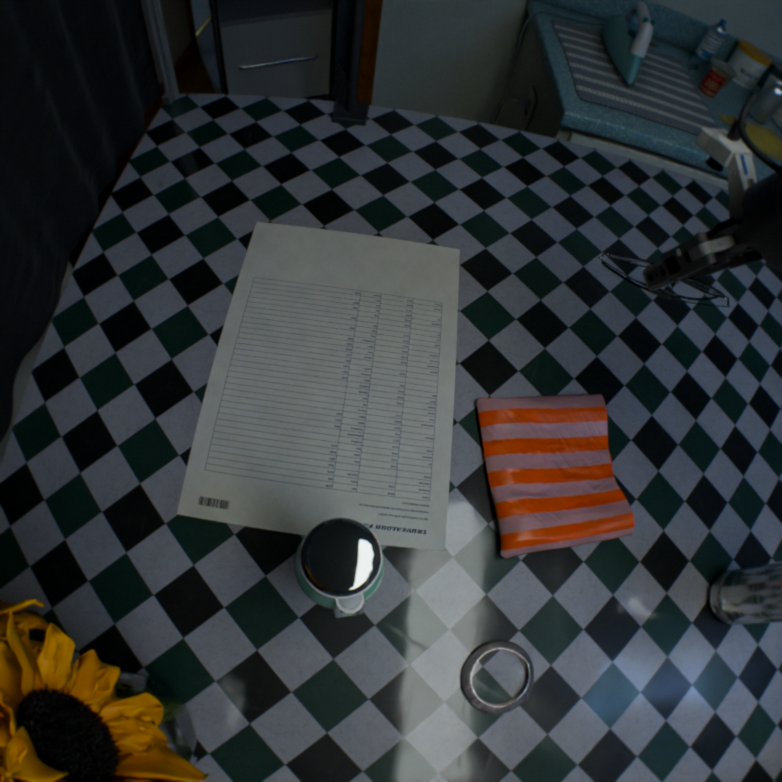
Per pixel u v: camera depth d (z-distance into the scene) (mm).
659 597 521
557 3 1089
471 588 507
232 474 528
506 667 475
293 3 1472
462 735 441
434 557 517
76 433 522
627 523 529
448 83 1418
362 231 687
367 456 555
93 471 507
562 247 723
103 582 460
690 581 532
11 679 137
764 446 625
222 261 641
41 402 530
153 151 720
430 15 1202
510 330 647
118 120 662
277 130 764
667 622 508
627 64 911
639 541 547
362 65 1370
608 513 534
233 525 506
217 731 416
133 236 644
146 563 476
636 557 539
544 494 544
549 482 556
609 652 490
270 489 527
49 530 472
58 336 568
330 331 614
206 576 480
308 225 681
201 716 420
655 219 788
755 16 986
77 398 539
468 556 521
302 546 301
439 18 1209
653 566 536
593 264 717
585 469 574
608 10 1078
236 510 512
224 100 790
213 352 585
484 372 616
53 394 536
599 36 1040
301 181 717
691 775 430
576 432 587
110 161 665
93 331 577
